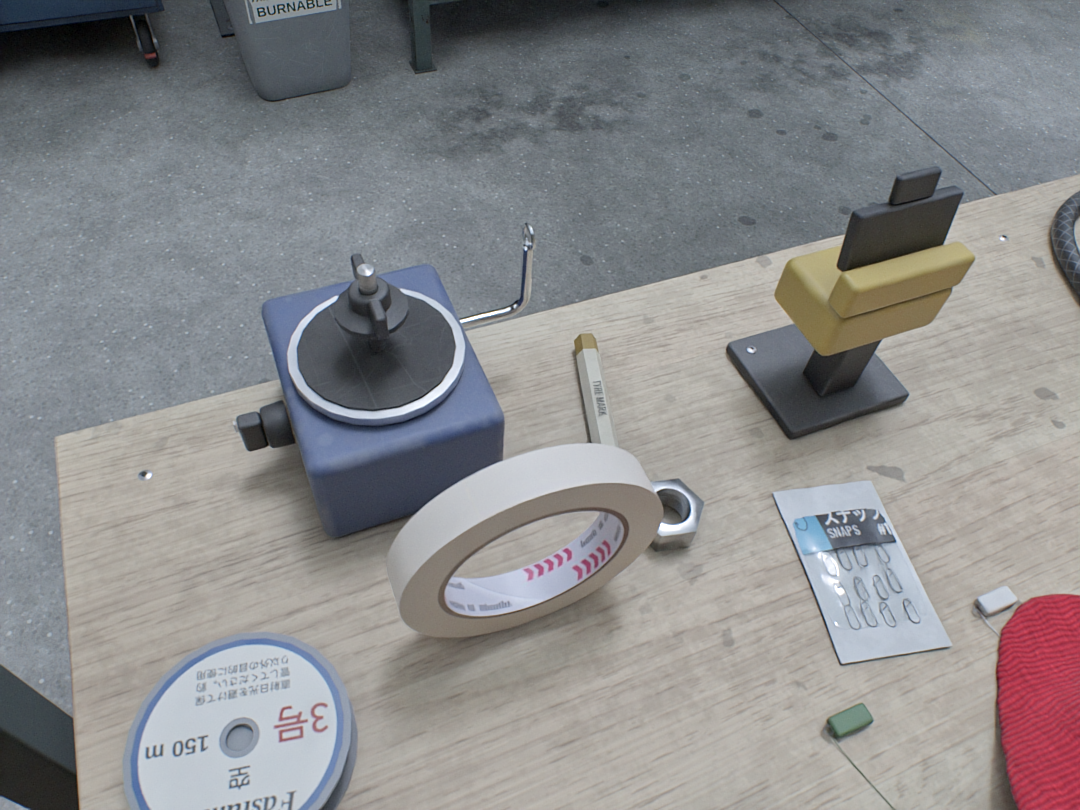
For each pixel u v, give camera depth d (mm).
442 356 364
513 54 2058
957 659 365
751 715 344
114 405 1319
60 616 1100
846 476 423
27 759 370
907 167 1863
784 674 356
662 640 362
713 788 326
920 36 2248
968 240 549
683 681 352
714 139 1883
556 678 349
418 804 315
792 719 344
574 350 465
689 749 334
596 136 1862
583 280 1567
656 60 2083
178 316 1446
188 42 1999
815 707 348
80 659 341
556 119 1894
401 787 319
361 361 359
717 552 391
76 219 1584
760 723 343
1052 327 502
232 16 1714
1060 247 535
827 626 370
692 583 380
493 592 349
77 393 1329
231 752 302
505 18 2167
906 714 349
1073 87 2130
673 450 427
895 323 397
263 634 330
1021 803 309
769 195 1767
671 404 445
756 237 1677
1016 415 456
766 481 418
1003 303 512
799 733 341
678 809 320
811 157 1863
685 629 366
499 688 345
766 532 400
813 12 2296
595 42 2120
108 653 344
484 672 349
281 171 1714
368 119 1847
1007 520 413
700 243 1655
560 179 1756
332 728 310
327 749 305
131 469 399
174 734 305
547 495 276
